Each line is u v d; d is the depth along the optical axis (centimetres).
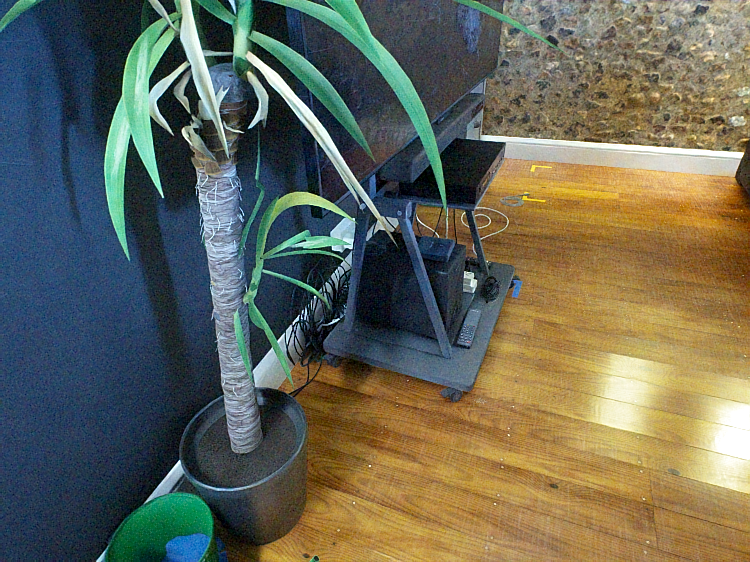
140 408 108.2
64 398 89.5
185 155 108.1
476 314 176.4
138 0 90.0
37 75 75.2
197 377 125.6
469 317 175.1
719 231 246.1
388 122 107.2
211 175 82.2
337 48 80.8
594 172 320.7
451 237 252.0
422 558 115.9
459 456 139.5
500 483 131.8
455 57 145.0
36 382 83.7
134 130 67.1
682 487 128.7
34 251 79.5
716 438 141.2
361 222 144.9
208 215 86.3
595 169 325.2
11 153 73.6
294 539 121.0
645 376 163.2
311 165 82.1
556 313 194.2
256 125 131.3
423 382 164.9
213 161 80.8
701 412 149.4
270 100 135.5
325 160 84.5
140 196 98.1
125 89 66.9
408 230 139.5
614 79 303.8
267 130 136.6
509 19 56.9
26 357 81.3
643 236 244.8
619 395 156.6
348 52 84.5
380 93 100.3
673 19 277.1
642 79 298.4
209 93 69.1
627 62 296.5
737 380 160.0
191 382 123.7
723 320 186.4
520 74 321.7
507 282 196.8
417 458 139.5
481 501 127.6
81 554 99.4
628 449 139.3
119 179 78.5
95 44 83.4
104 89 86.5
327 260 190.6
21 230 76.9
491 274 202.3
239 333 97.6
